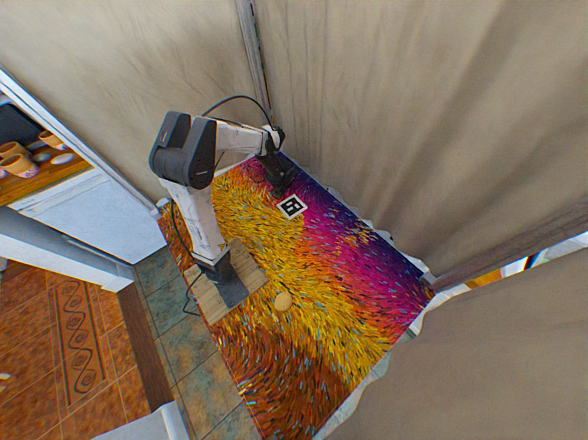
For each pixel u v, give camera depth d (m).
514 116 0.275
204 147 0.343
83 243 1.286
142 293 1.514
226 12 0.559
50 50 0.415
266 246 0.687
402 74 0.378
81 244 1.260
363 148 0.545
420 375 0.346
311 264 0.647
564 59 0.218
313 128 0.678
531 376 0.178
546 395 0.160
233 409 1.139
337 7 0.380
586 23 0.197
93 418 1.134
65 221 1.110
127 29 0.469
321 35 0.464
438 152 0.405
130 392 1.195
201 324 1.384
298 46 0.521
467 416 0.209
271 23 0.537
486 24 0.247
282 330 0.549
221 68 0.649
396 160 0.491
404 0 0.304
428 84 0.347
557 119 0.248
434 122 0.360
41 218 1.031
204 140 0.338
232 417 1.120
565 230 0.274
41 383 1.230
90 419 1.132
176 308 1.447
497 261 0.381
